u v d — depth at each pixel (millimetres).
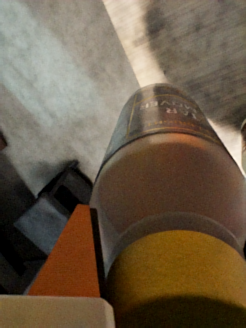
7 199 2245
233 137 506
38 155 1913
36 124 1787
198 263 53
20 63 1606
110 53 1423
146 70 494
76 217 62
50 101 1671
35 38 1504
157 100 137
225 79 462
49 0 1385
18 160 1993
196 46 451
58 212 1542
